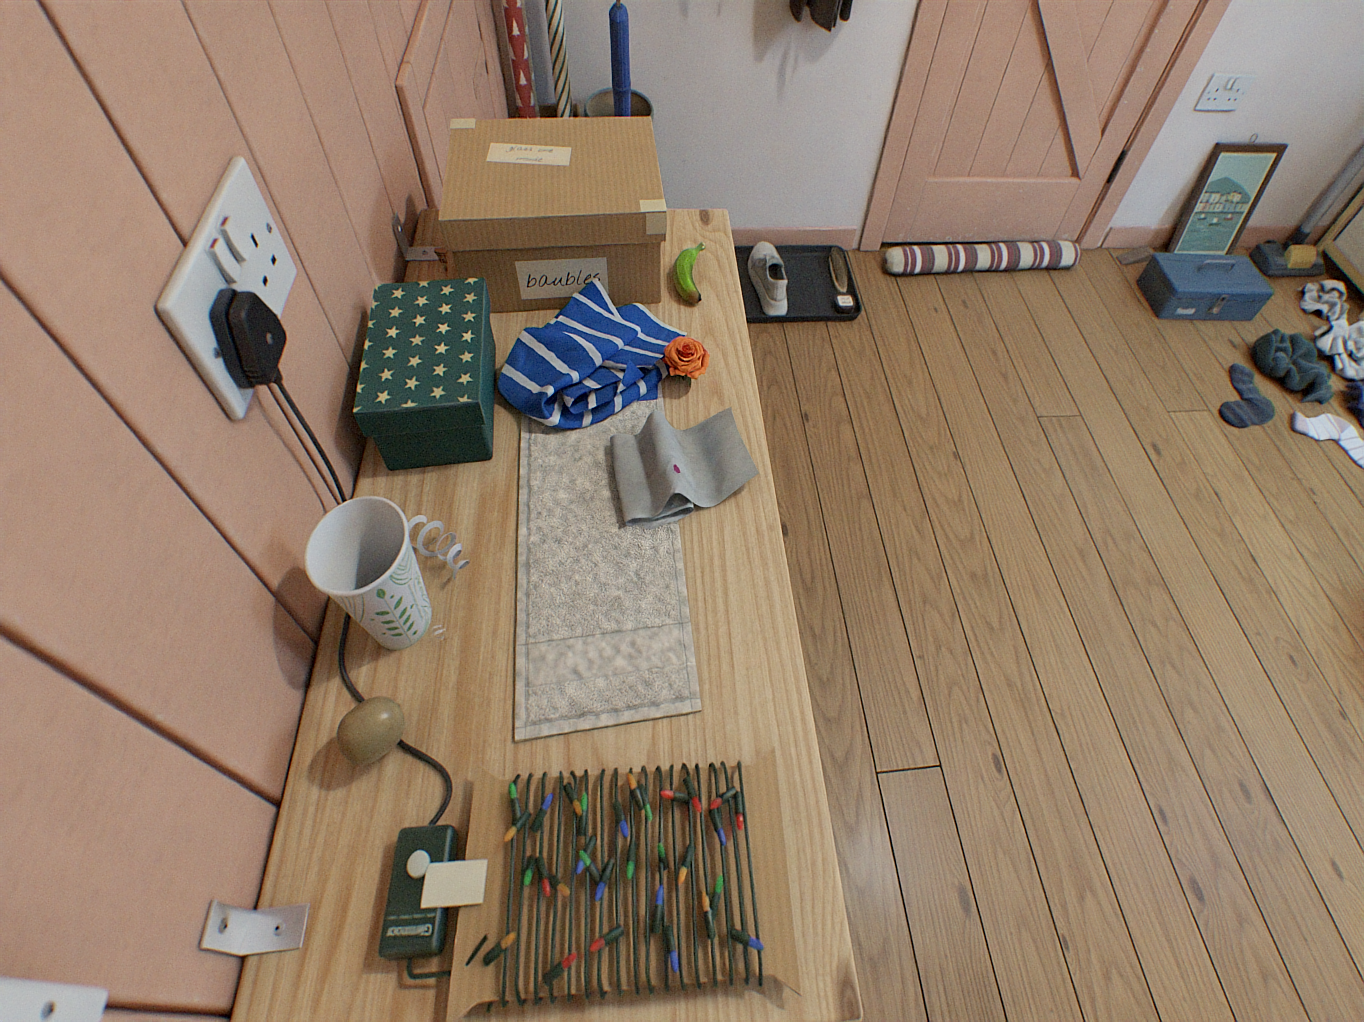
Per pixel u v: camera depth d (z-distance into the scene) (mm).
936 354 1981
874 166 2019
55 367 327
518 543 631
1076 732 1398
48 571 319
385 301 677
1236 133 2076
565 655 576
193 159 438
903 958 1159
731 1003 458
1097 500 1732
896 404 1861
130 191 382
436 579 610
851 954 479
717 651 593
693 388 760
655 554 636
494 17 1501
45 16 330
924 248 2132
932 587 1557
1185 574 1630
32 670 310
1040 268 2243
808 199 2075
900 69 1819
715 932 455
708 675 581
